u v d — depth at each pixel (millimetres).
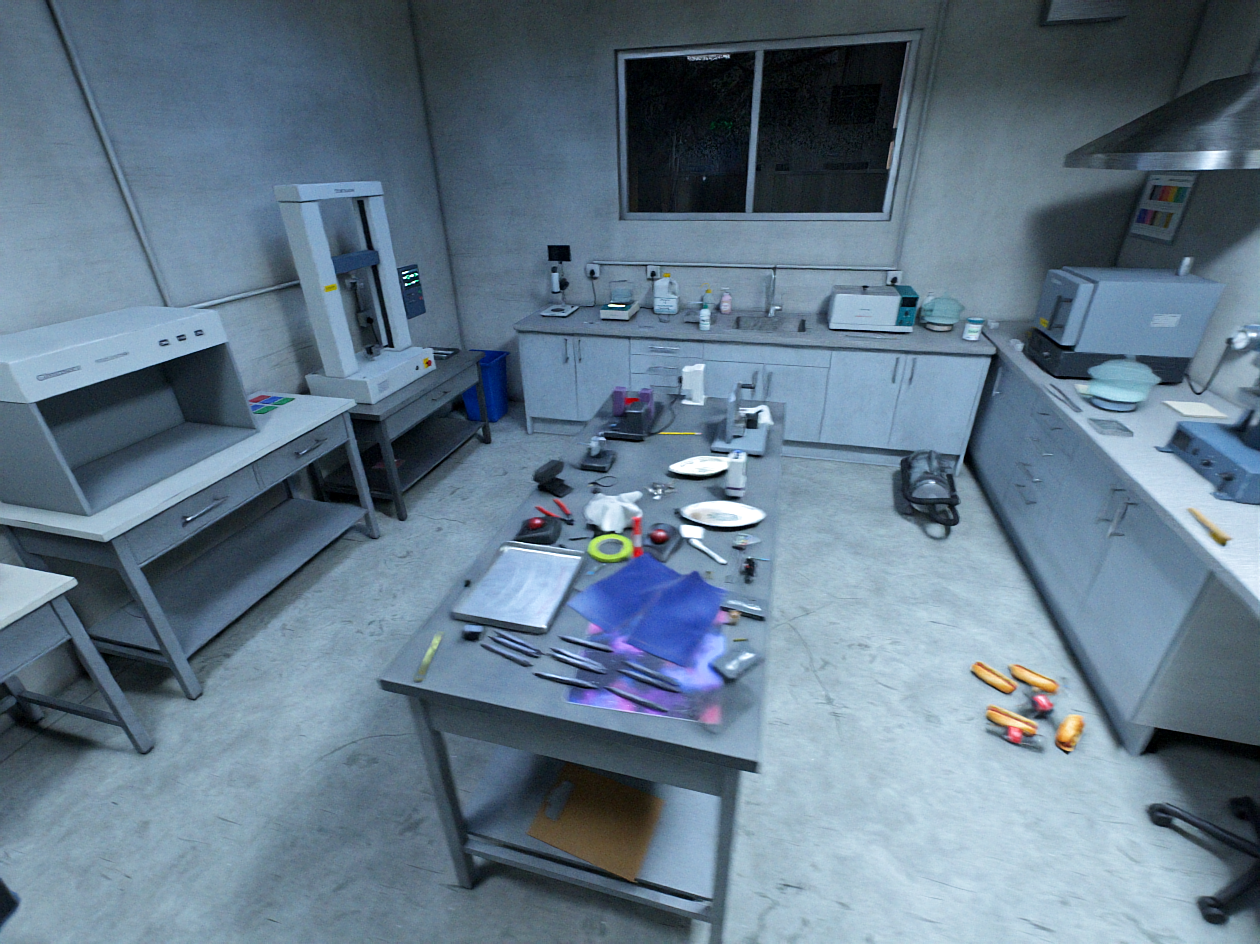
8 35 1954
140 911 1605
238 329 2871
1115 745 1997
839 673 2294
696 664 1249
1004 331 3555
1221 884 1617
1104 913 1559
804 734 2054
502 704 1167
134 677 2345
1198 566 1665
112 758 2024
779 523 3246
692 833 1547
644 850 1508
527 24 3709
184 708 2205
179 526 2106
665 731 1105
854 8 3267
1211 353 2631
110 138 2266
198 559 2711
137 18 2316
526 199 4205
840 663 2340
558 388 4130
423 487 3684
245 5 2743
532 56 3783
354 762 1990
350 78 3407
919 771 1924
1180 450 2041
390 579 2868
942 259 3707
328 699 2228
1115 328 2621
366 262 3165
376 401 3133
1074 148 3297
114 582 2440
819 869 1665
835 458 3905
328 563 2994
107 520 1906
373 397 3107
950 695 2192
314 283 2866
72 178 2161
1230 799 1793
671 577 1508
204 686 2296
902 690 2216
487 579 1513
